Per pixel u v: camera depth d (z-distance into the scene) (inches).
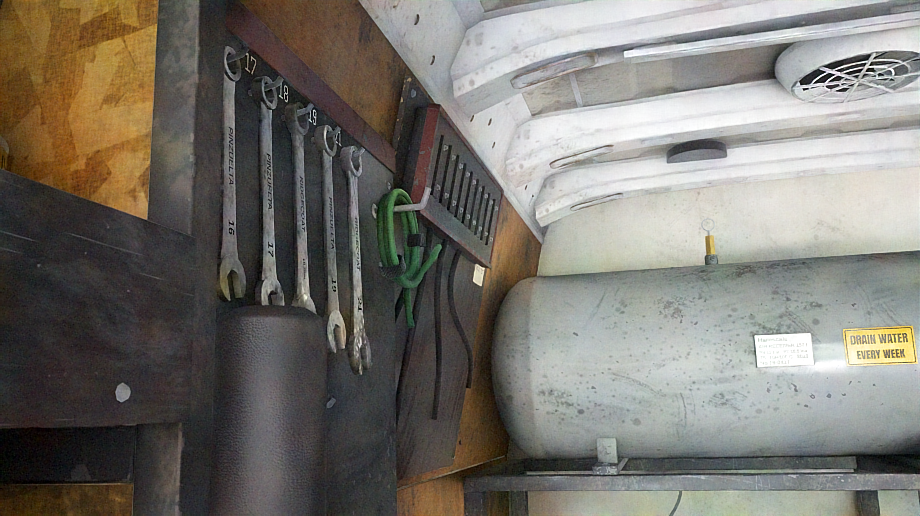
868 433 58.54
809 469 79.24
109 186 15.06
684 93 63.58
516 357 63.39
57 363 10.40
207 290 14.29
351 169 32.46
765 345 58.50
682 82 61.89
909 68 52.36
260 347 9.52
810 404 58.15
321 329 10.09
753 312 59.86
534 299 65.72
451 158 45.65
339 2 34.22
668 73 61.07
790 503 79.54
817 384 57.67
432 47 45.79
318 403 9.84
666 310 61.76
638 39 47.93
